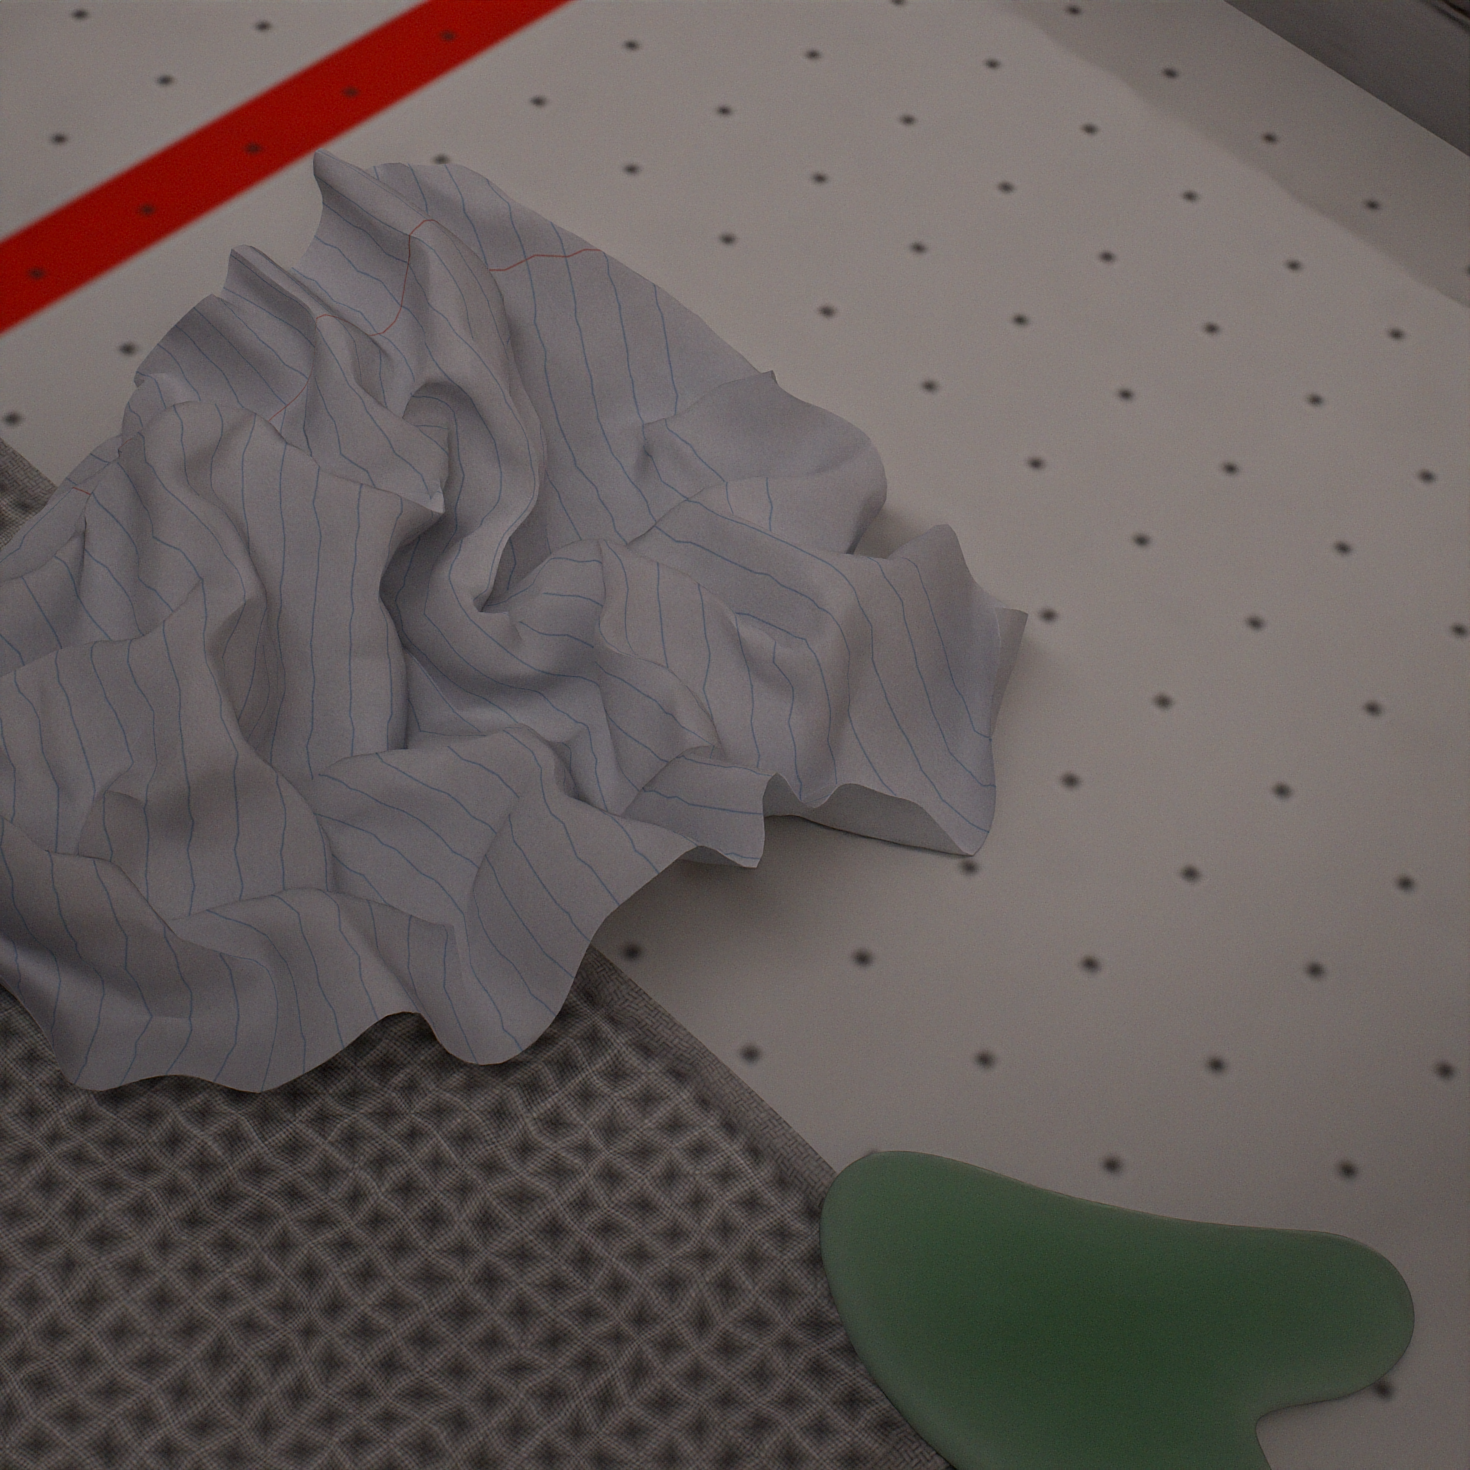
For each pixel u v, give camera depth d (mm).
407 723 610
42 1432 514
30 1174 543
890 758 612
